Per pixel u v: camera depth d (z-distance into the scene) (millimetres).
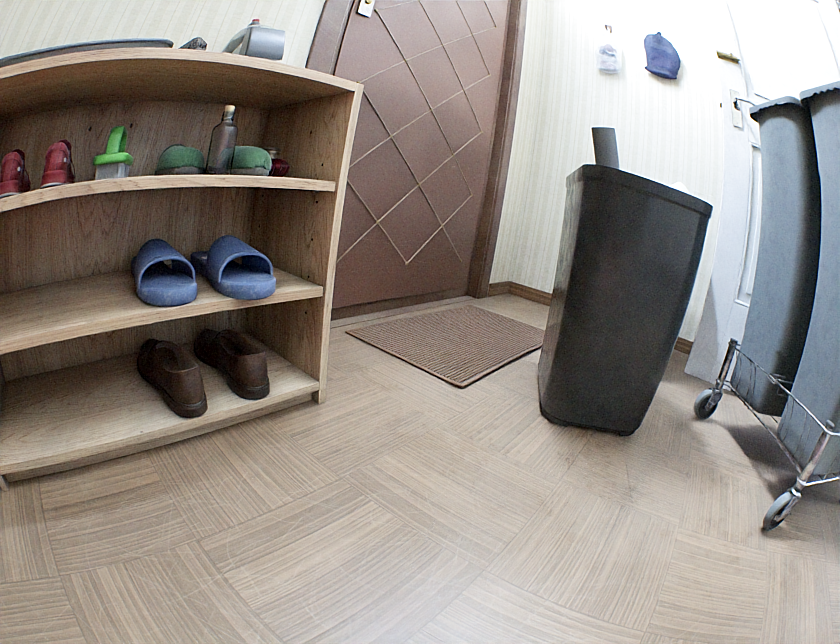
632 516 477
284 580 323
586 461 628
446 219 1399
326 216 616
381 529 436
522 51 1381
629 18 1183
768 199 587
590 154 1530
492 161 1521
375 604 318
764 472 537
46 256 397
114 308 390
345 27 793
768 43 531
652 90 1256
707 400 794
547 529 460
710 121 1114
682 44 1059
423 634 285
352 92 547
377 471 549
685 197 545
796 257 487
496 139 1491
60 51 152
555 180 1660
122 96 393
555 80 1540
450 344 1089
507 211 1682
